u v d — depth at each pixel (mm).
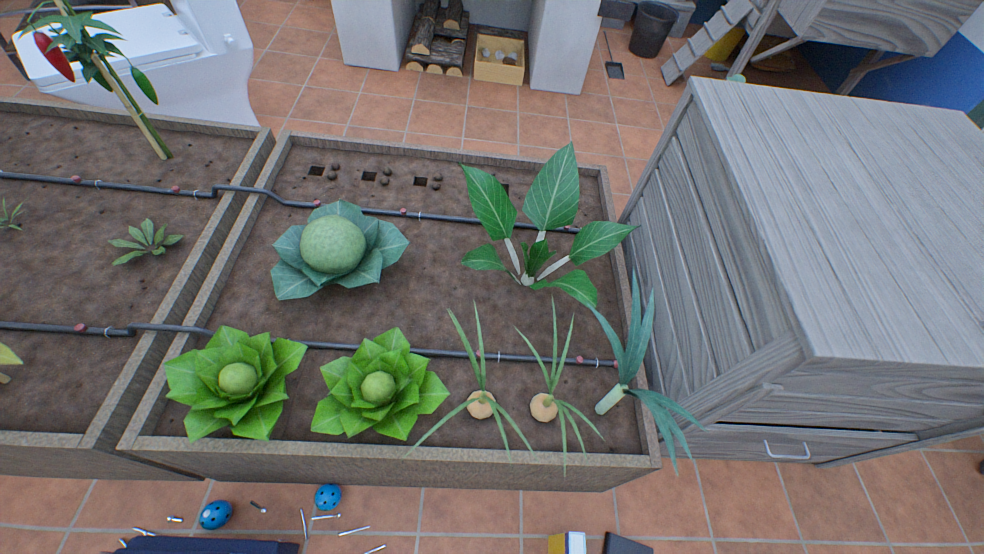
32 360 895
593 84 2610
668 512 1258
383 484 1167
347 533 1113
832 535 1285
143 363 895
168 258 1075
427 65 2482
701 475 1334
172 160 1263
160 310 957
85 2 2086
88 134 1278
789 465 1391
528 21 2838
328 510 1117
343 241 988
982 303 715
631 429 981
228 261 1063
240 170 1233
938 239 799
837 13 1929
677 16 2749
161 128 1336
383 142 1388
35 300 966
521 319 1115
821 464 1377
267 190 1179
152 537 888
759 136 925
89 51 946
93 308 977
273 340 970
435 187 1328
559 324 1120
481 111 2290
